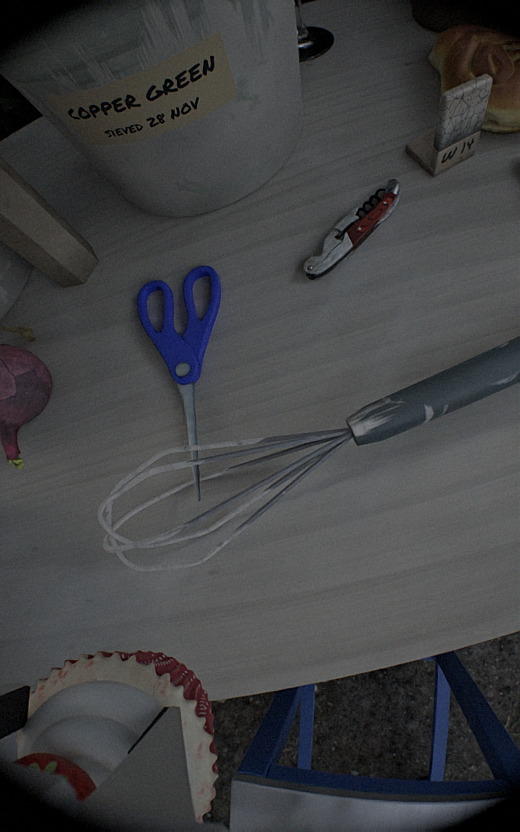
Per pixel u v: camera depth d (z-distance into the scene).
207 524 0.292
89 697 0.104
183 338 0.327
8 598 0.314
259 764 0.374
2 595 0.316
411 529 0.260
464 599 0.242
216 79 0.238
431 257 0.303
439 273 0.298
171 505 0.302
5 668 0.300
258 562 0.277
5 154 0.473
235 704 0.939
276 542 0.278
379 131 0.344
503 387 0.246
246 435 0.302
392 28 0.378
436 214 0.311
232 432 0.305
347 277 0.314
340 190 0.336
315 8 0.414
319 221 0.333
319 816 0.319
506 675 0.823
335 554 0.267
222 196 0.344
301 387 0.301
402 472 0.270
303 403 0.298
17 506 0.333
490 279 0.288
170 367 0.317
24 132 0.476
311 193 0.342
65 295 0.378
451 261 0.298
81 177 0.419
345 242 0.311
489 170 0.310
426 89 0.345
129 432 0.325
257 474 0.292
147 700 0.109
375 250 0.315
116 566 0.300
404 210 0.318
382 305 0.302
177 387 0.325
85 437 0.334
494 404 0.267
